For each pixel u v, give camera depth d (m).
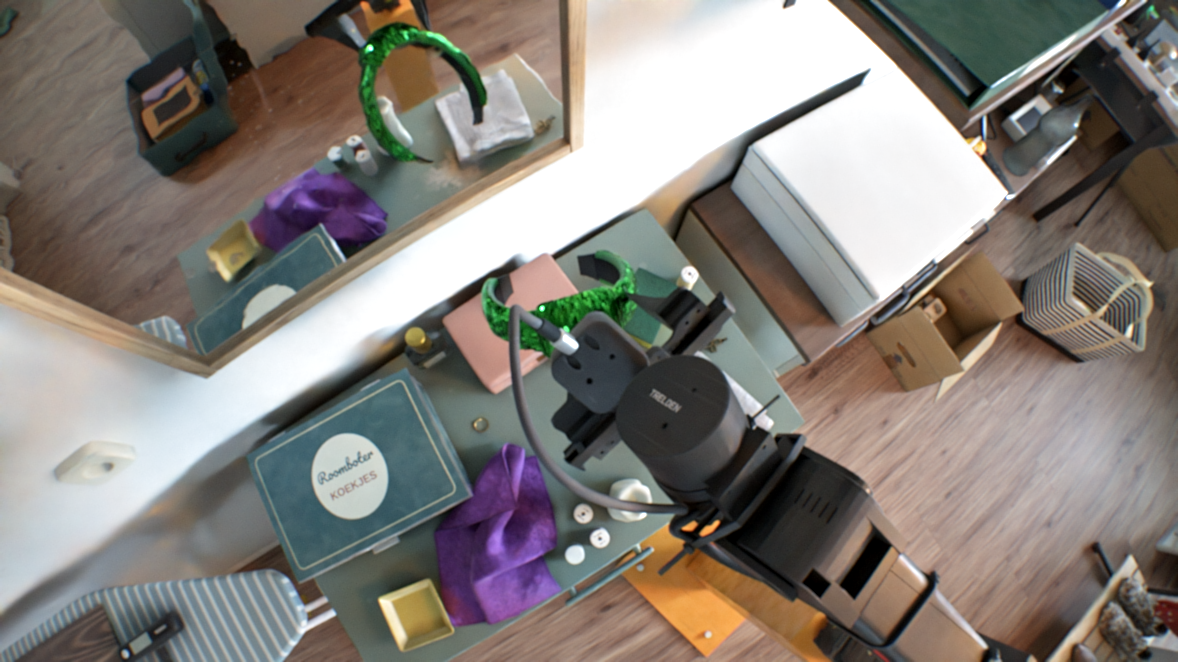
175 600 0.648
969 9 0.396
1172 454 1.538
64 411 0.422
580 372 0.324
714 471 0.272
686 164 0.863
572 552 0.700
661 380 0.289
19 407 0.371
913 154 0.859
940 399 1.606
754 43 0.632
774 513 0.272
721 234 0.983
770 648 1.407
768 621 0.799
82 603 0.636
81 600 0.637
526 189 0.649
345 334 0.685
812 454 0.291
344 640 1.400
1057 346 1.626
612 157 0.702
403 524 0.673
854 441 1.572
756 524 0.278
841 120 0.874
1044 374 1.630
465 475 0.743
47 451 0.446
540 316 0.438
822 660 0.679
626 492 0.657
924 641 0.267
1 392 0.342
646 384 0.293
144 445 0.576
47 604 0.758
